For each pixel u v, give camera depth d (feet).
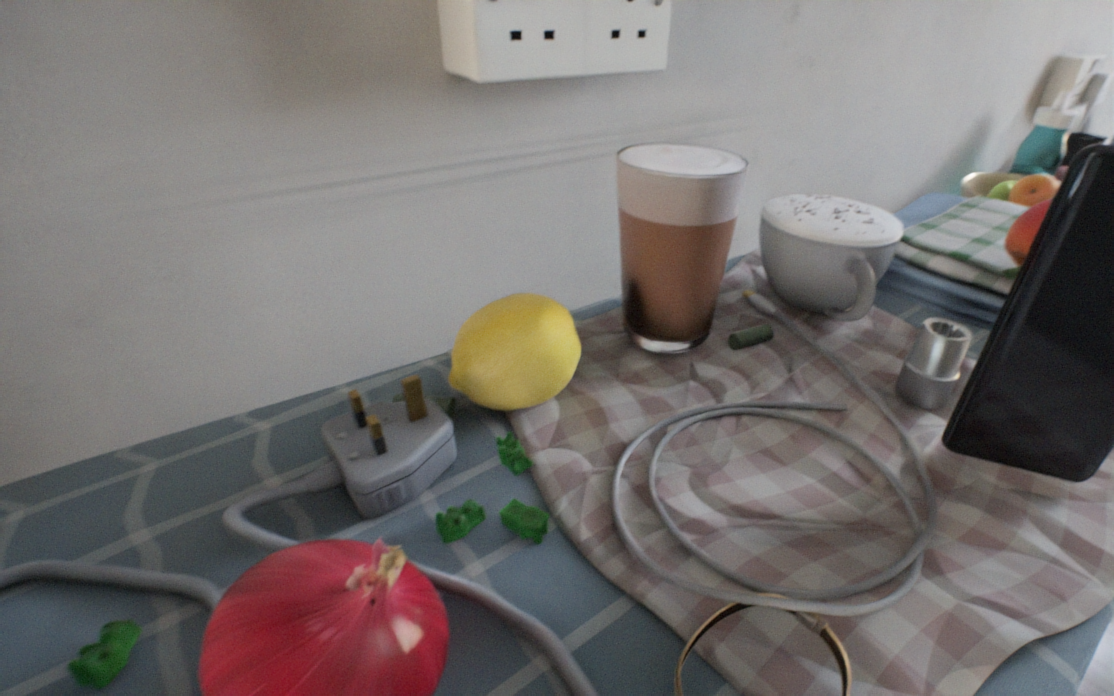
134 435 1.054
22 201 0.822
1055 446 0.935
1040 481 0.963
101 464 0.884
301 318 1.161
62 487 0.841
